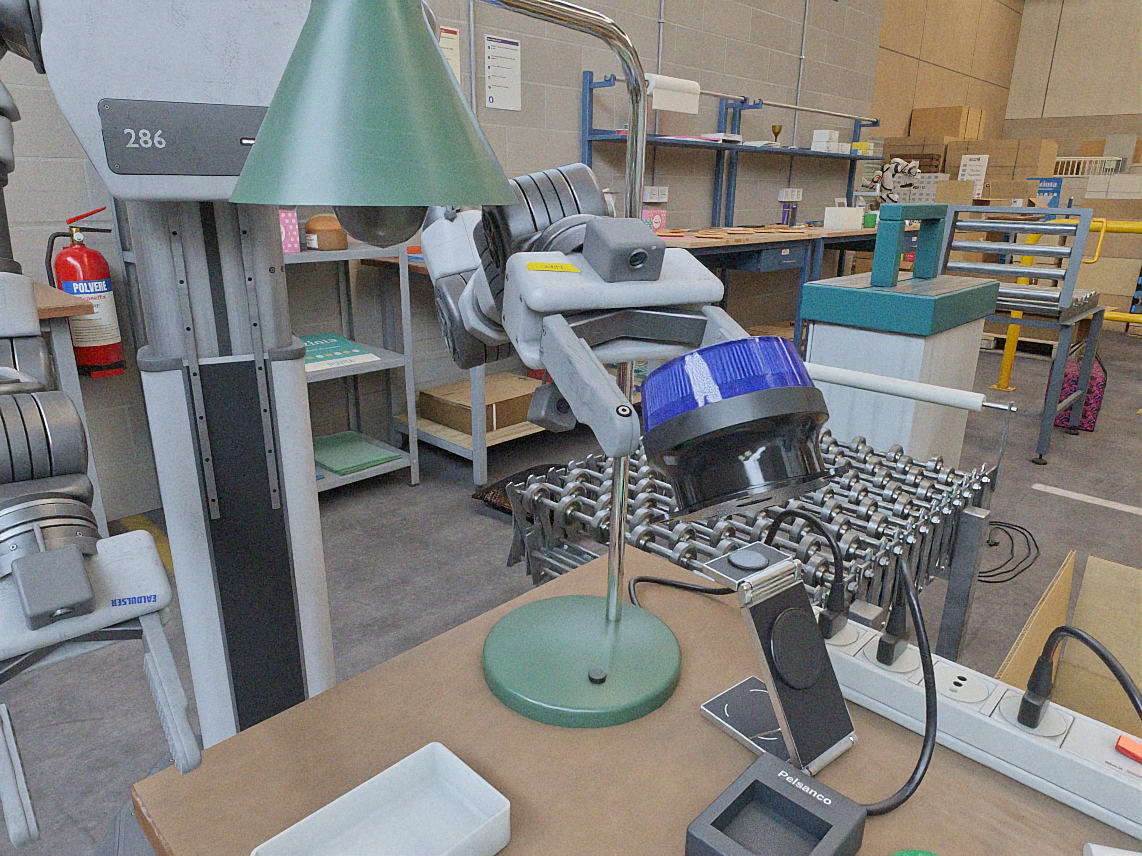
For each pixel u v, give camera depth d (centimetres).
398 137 35.2
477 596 217.9
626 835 47.3
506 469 315.5
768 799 47.6
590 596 71.5
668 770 52.6
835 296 237.7
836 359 245.0
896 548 100.9
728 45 451.5
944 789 51.2
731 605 73.5
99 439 254.6
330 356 272.5
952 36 1308.2
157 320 95.9
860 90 580.6
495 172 39.1
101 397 252.3
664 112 423.5
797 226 475.0
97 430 253.6
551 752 54.1
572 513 110.7
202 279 96.7
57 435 46.3
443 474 309.2
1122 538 259.5
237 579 109.0
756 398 27.7
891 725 57.3
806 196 557.4
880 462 130.1
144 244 93.0
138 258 93.9
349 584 223.5
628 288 38.3
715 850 42.9
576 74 370.7
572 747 54.6
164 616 46.8
